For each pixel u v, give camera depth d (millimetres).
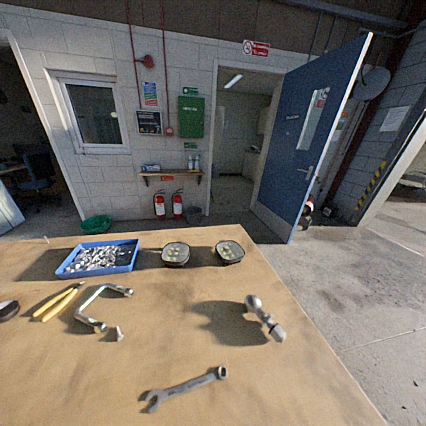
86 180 2075
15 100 3134
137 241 662
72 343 358
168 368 327
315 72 1520
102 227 2098
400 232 2475
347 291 1470
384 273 1690
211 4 1526
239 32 1663
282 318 426
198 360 340
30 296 454
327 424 270
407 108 1957
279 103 2026
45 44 1447
